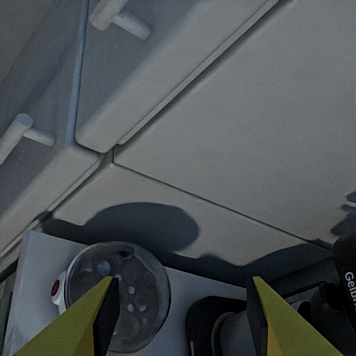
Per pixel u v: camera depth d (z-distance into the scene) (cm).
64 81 66.8
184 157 58.0
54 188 62.9
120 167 59.6
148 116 52.8
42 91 76.0
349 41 43.2
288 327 11.3
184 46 42.9
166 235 76.9
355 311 52.9
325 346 10.3
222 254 84.7
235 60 44.6
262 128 53.7
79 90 59.8
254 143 56.2
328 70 46.3
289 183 64.5
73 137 57.0
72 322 11.8
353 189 66.6
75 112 59.5
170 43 42.7
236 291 88.0
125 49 50.4
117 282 15.0
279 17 40.6
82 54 66.4
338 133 55.2
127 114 50.6
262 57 44.4
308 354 10.0
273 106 50.5
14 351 55.5
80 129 53.8
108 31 57.7
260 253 85.1
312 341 10.5
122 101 48.9
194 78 48.0
